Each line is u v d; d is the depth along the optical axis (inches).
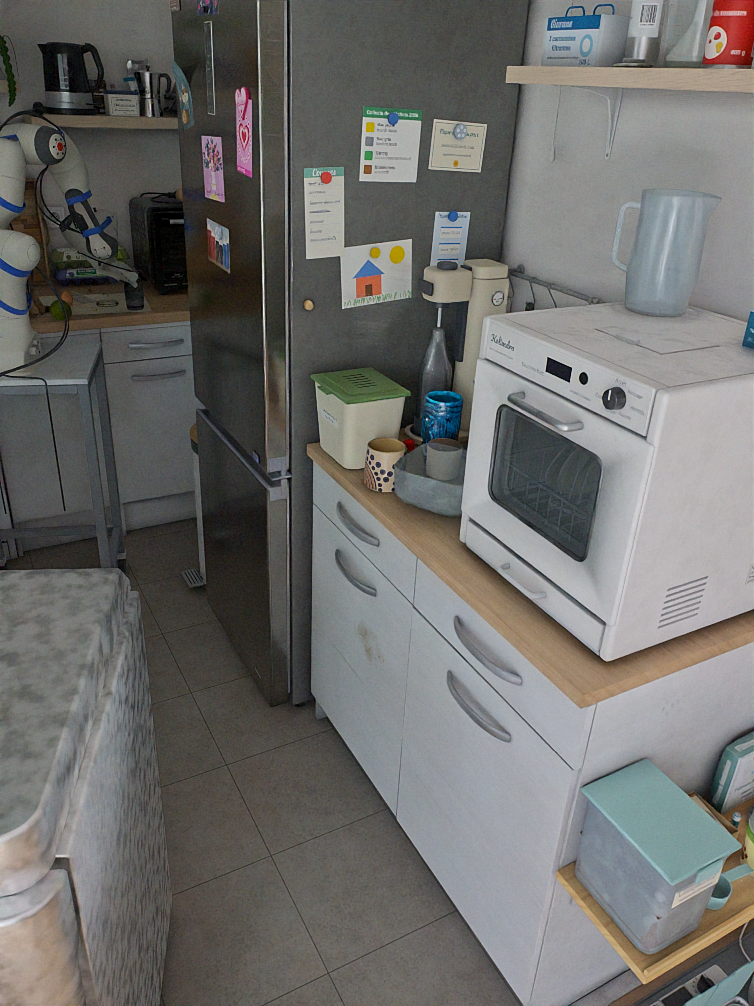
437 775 68.17
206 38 71.20
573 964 63.51
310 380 76.79
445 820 68.40
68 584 50.36
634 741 52.87
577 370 46.86
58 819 37.35
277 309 72.09
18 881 34.98
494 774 59.77
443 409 72.06
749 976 63.62
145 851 57.77
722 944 71.97
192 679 100.21
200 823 81.01
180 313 117.98
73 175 97.61
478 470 57.58
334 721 87.98
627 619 48.44
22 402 113.24
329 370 77.32
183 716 94.38
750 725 60.29
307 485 81.84
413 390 83.10
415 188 73.46
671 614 50.56
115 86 123.47
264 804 83.49
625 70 53.37
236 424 84.34
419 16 66.95
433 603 63.20
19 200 90.06
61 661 43.81
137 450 124.53
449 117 72.08
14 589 49.61
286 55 63.72
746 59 47.68
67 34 117.71
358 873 76.72
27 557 123.33
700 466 45.37
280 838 79.85
